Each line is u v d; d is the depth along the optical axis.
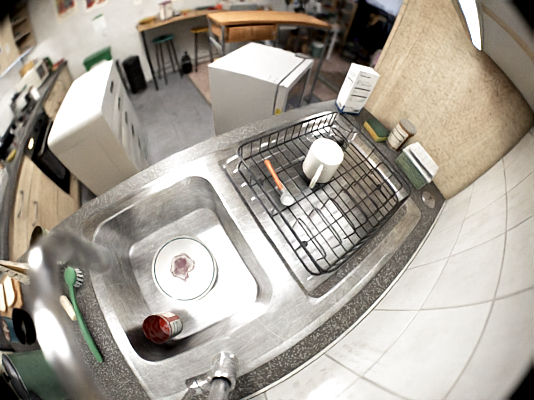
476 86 0.271
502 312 0.065
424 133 0.541
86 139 0.677
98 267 0.127
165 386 0.238
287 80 0.823
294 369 0.293
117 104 0.923
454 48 0.266
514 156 0.200
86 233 0.362
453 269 0.229
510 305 0.059
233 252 0.559
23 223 0.444
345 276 0.395
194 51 2.223
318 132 0.597
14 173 0.401
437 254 0.327
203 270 0.518
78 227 0.366
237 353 0.300
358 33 2.629
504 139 0.249
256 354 0.303
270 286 0.390
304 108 0.644
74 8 0.592
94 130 0.679
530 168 0.116
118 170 0.971
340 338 0.325
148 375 0.242
